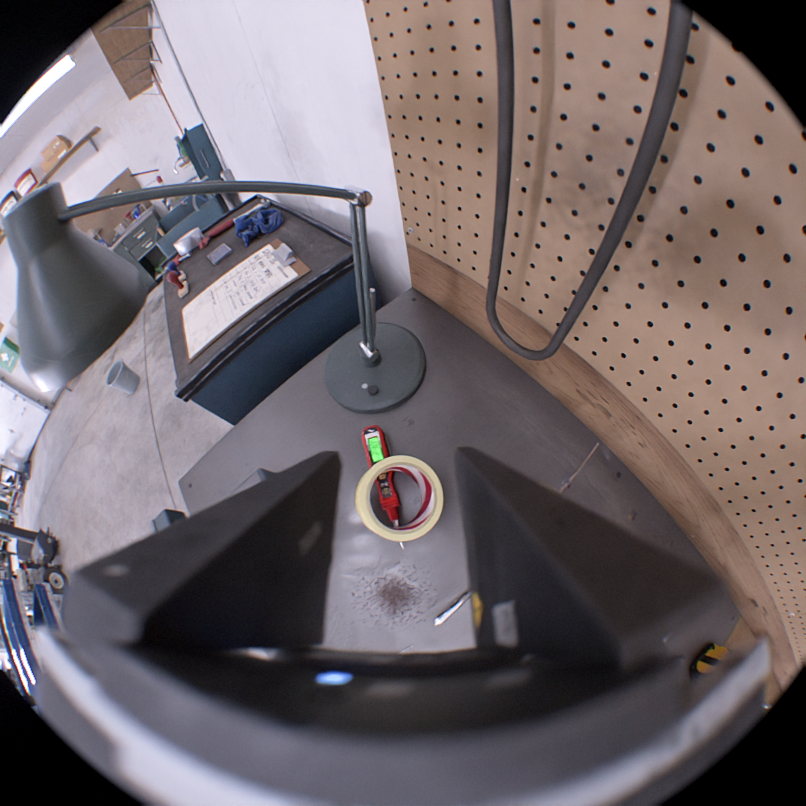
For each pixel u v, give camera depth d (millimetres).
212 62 297
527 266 249
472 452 96
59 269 70
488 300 264
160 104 1156
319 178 522
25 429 1700
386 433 405
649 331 175
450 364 441
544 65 79
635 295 168
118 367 1691
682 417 182
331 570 327
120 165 1374
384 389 415
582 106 90
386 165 349
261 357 512
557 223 185
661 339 167
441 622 270
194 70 371
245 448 423
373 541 340
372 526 282
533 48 70
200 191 126
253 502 52
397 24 95
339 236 532
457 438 388
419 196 290
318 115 335
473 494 76
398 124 213
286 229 615
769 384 82
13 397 1366
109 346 118
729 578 169
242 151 726
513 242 241
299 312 506
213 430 1495
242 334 441
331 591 314
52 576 825
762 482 103
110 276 110
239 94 400
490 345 447
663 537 267
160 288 2533
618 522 297
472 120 159
